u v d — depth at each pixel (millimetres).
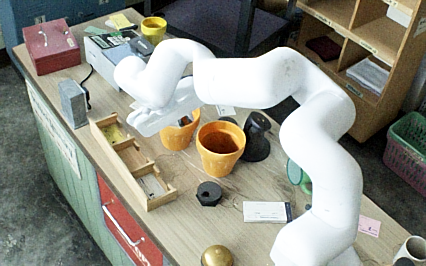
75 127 1393
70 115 1378
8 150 2483
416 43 2299
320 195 699
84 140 1361
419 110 2884
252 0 1957
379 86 2515
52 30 1656
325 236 696
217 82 741
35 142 2553
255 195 1270
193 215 1199
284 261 708
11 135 2573
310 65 749
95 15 2827
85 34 1799
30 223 2144
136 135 1399
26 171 2386
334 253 705
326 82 741
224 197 1254
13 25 2478
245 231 1177
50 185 2336
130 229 1390
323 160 639
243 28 2066
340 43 2905
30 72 1584
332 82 741
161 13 2472
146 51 1531
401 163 2569
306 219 721
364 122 2588
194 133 1431
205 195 1253
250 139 1335
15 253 2007
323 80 743
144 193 1161
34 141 2558
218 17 2490
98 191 1513
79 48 1589
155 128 1078
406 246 1125
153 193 1232
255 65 702
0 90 2865
